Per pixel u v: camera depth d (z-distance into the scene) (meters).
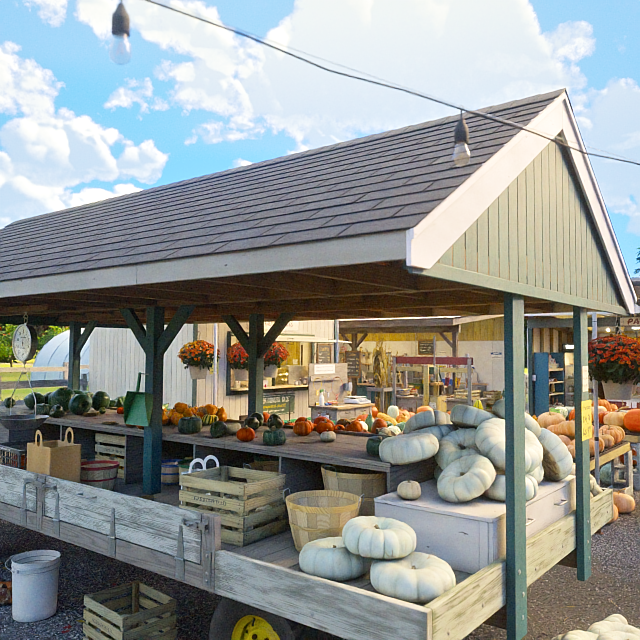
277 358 9.926
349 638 2.363
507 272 2.684
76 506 3.503
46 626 4.026
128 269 2.871
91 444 5.308
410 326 14.598
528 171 2.917
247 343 5.178
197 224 3.185
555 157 3.238
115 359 12.502
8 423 4.238
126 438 4.576
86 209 5.516
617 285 4.091
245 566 2.703
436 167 2.601
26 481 3.816
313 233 2.287
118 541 3.255
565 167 3.358
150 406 4.170
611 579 4.928
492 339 16.918
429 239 2.069
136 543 3.164
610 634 3.007
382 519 2.769
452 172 2.436
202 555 2.869
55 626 4.027
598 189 3.669
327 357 14.129
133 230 3.660
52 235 4.668
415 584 2.428
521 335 2.823
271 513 3.323
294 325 13.267
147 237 3.314
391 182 2.624
